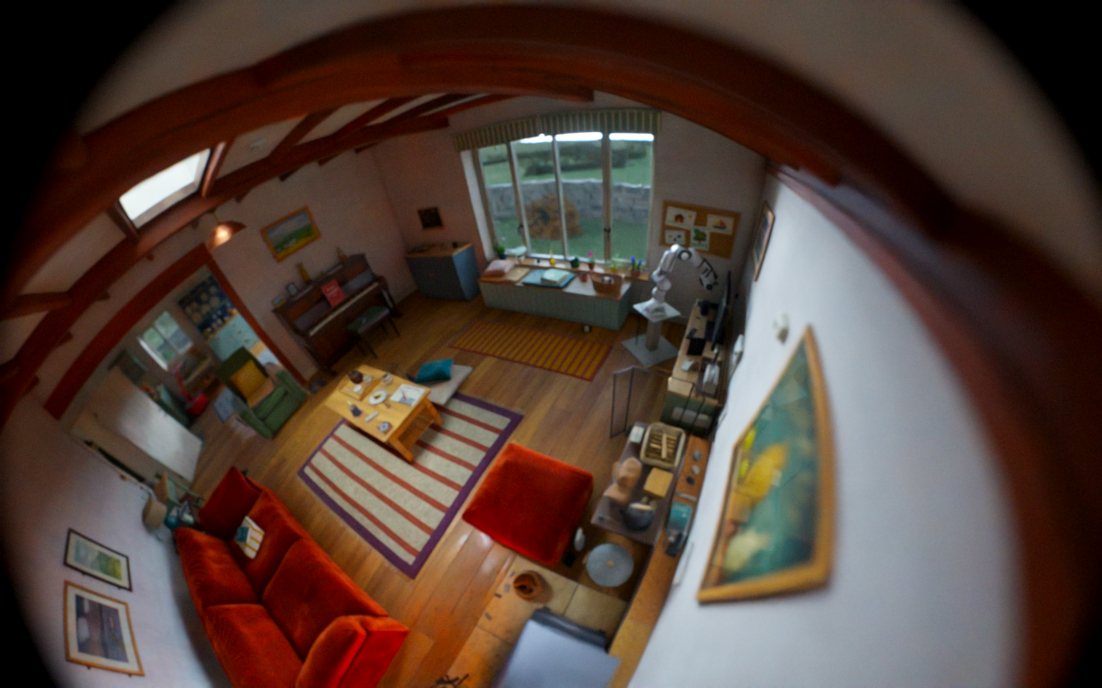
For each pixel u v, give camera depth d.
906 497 0.234
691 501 1.701
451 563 1.888
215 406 3.423
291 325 2.731
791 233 1.011
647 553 1.854
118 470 1.007
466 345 3.453
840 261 0.542
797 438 0.618
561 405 2.742
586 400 2.758
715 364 1.981
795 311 0.877
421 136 2.510
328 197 2.647
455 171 2.848
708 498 1.463
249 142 0.680
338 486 2.320
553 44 0.213
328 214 2.776
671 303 3.277
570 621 1.557
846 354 0.488
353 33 0.184
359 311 3.616
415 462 2.449
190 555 1.048
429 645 1.501
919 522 0.197
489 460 2.420
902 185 0.169
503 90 1.086
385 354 3.550
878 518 0.276
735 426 1.422
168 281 1.291
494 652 1.481
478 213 3.353
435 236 3.839
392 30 0.191
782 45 0.104
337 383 3.291
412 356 3.444
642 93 0.850
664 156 2.016
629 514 1.547
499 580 1.804
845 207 0.465
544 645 0.851
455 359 3.309
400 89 0.654
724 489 1.140
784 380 0.821
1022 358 0.079
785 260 1.082
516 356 3.230
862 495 0.331
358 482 2.341
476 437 2.578
